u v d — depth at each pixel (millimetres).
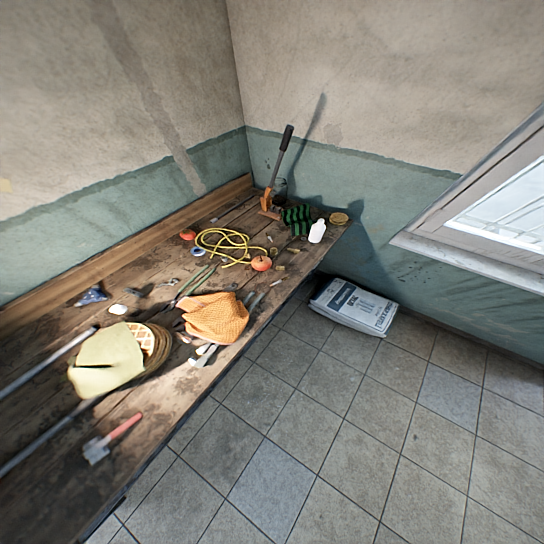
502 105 385
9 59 293
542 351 1017
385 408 1050
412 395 1087
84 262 550
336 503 846
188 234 688
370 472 904
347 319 1130
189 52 455
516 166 503
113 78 387
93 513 329
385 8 354
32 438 386
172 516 820
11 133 334
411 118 469
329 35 417
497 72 355
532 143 455
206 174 711
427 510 836
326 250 696
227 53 519
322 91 509
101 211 516
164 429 396
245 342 501
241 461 922
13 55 293
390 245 884
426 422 1016
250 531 799
